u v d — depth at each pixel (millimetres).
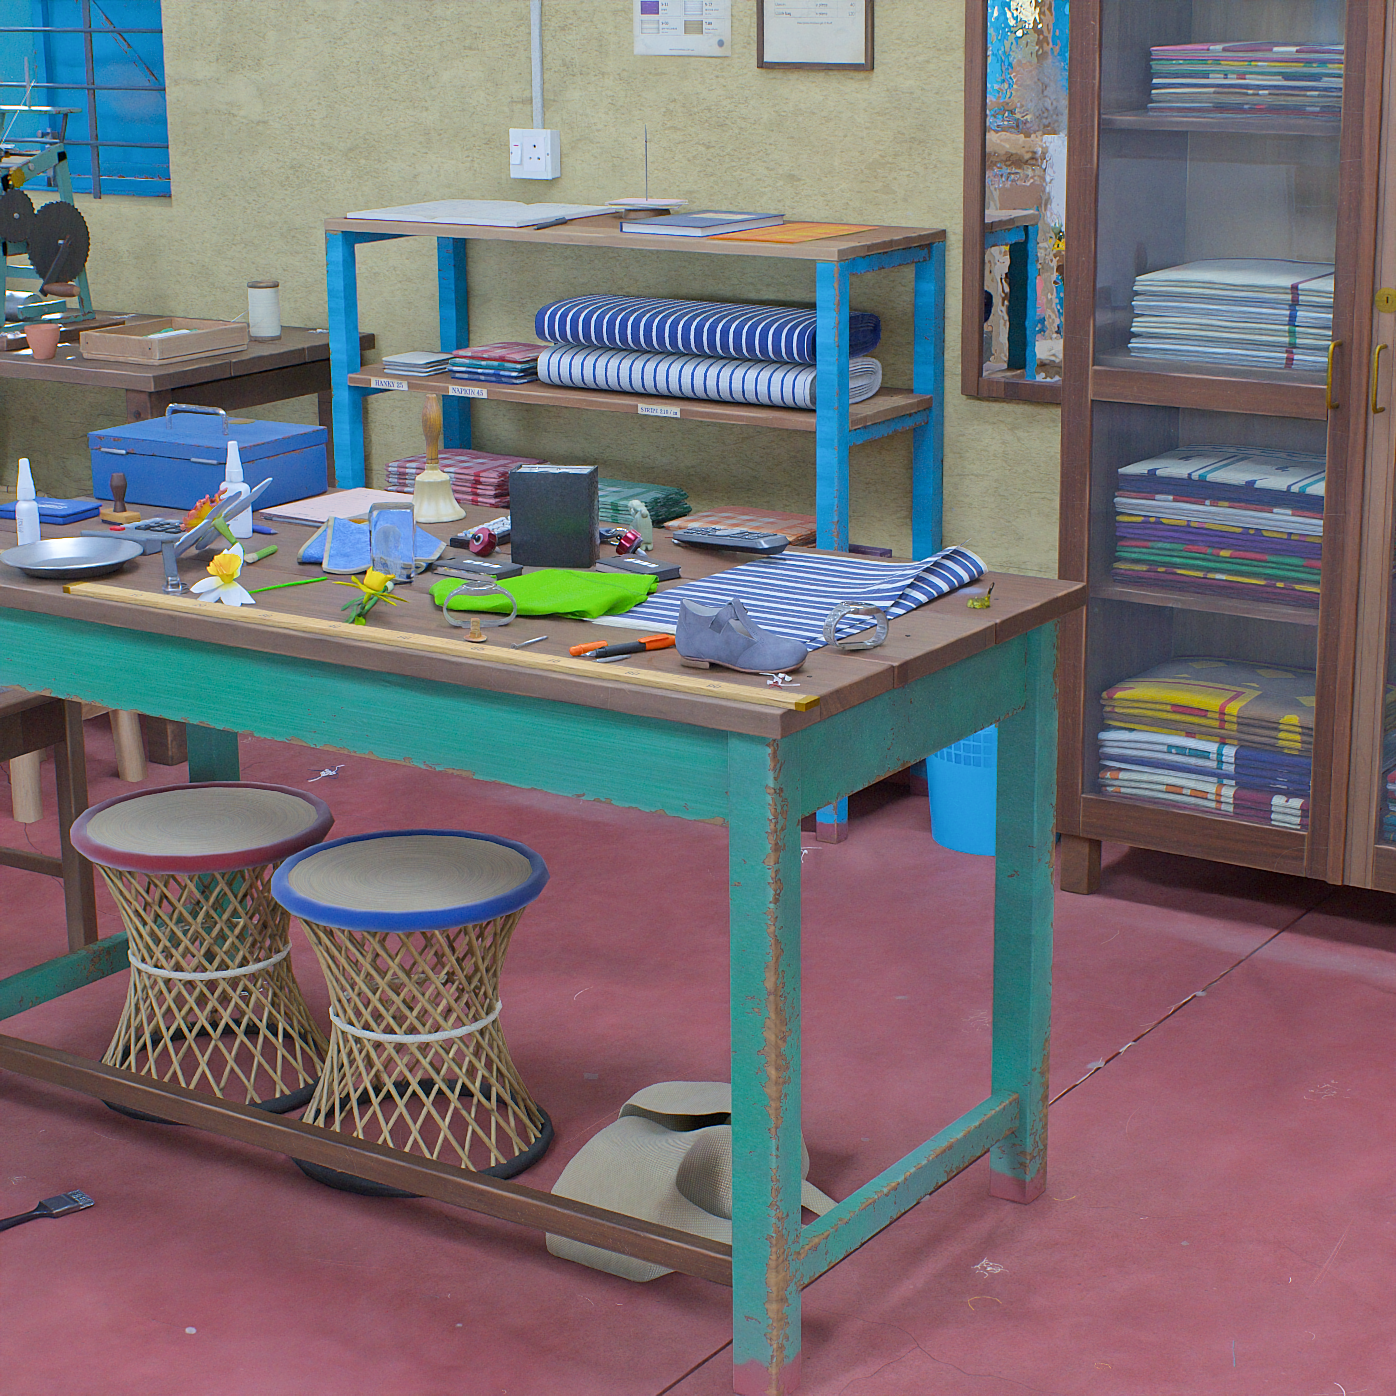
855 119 4826
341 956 3409
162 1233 3337
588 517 3315
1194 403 4157
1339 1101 3677
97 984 4140
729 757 2774
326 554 3346
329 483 5552
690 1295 3172
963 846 4692
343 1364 3025
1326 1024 3938
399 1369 3013
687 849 4727
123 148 6109
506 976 4157
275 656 3110
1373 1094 3698
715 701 2748
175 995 3664
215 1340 3079
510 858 3541
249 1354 3048
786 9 4843
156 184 6048
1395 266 3939
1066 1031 3925
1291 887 4505
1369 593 4070
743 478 5122
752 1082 2849
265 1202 3417
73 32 6116
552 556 3336
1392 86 3883
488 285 5348
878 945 4268
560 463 5347
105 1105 3707
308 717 3102
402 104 5366
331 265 5076
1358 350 3988
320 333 5506
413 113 5356
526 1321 3116
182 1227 3352
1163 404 4185
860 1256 3262
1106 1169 3484
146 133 6061
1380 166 3918
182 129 5694
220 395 5226
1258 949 4245
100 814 3735
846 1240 3037
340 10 5399
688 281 5092
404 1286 3200
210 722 3190
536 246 5264
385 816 4922
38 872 4200
